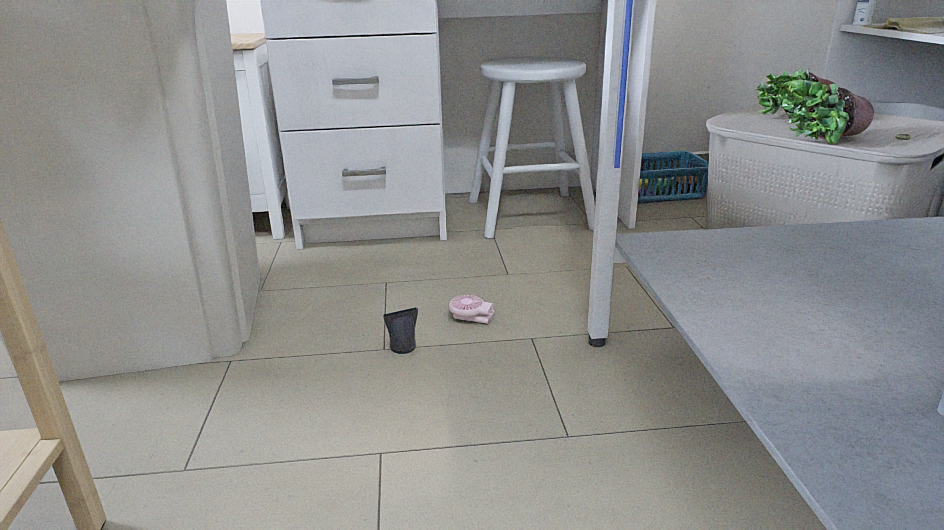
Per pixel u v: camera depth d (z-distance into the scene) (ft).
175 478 3.152
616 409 3.554
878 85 6.977
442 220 5.756
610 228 3.790
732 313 3.004
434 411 3.579
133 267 3.714
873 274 3.337
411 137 5.348
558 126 6.383
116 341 3.899
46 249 3.563
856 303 3.061
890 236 3.787
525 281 5.033
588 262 5.329
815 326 2.879
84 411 3.659
